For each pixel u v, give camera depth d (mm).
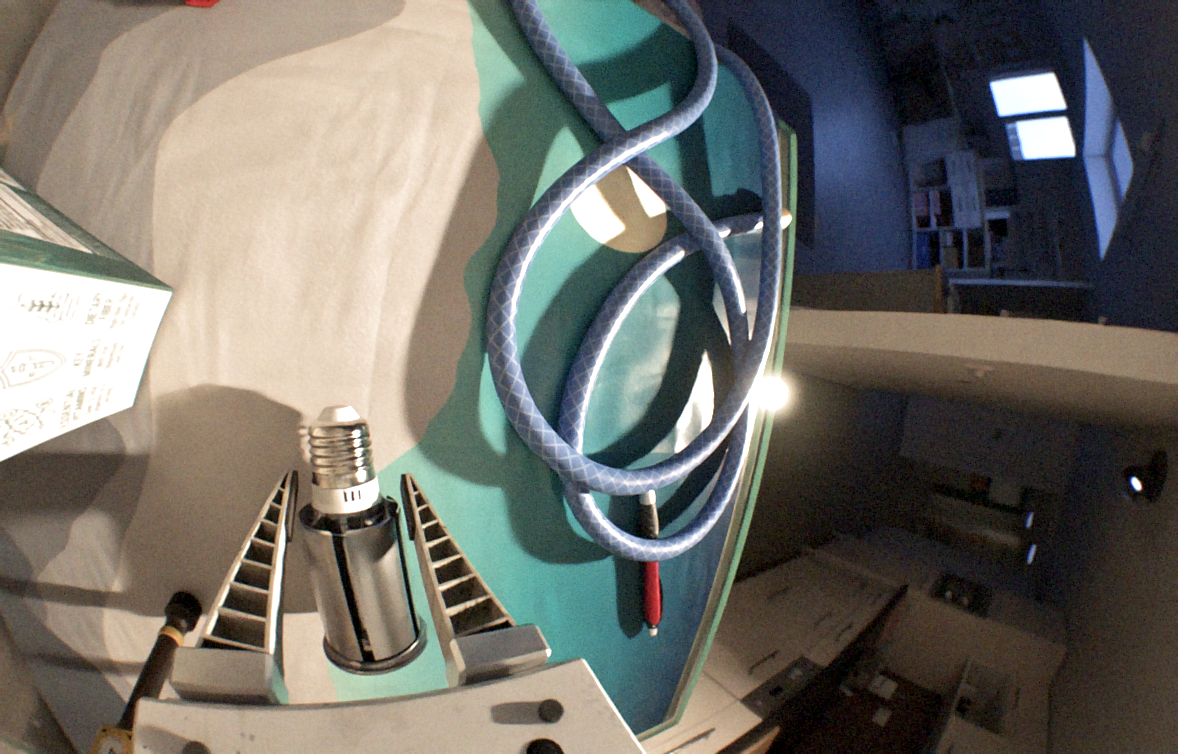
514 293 170
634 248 216
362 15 123
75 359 54
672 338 238
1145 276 586
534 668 90
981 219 2436
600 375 214
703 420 260
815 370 1944
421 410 168
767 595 1714
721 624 1458
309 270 137
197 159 101
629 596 248
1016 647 977
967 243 2641
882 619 1400
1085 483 1332
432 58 145
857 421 2676
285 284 132
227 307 120
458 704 65
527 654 88
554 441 177
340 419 127
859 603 1583
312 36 114
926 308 1191
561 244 194
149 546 101
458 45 150
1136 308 719
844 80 2326
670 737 835
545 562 210
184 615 100
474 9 149
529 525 202
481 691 70
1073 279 1857
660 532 253
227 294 119
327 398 146
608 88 195
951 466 2991
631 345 222
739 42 1609
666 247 213
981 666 1107
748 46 1648
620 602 244
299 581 142
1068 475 1820
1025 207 2262
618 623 246
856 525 3076
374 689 162
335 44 121
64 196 62
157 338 103
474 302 175
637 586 250
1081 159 1264
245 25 94
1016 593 1747
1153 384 236
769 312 241
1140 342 254
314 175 131
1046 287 1797
